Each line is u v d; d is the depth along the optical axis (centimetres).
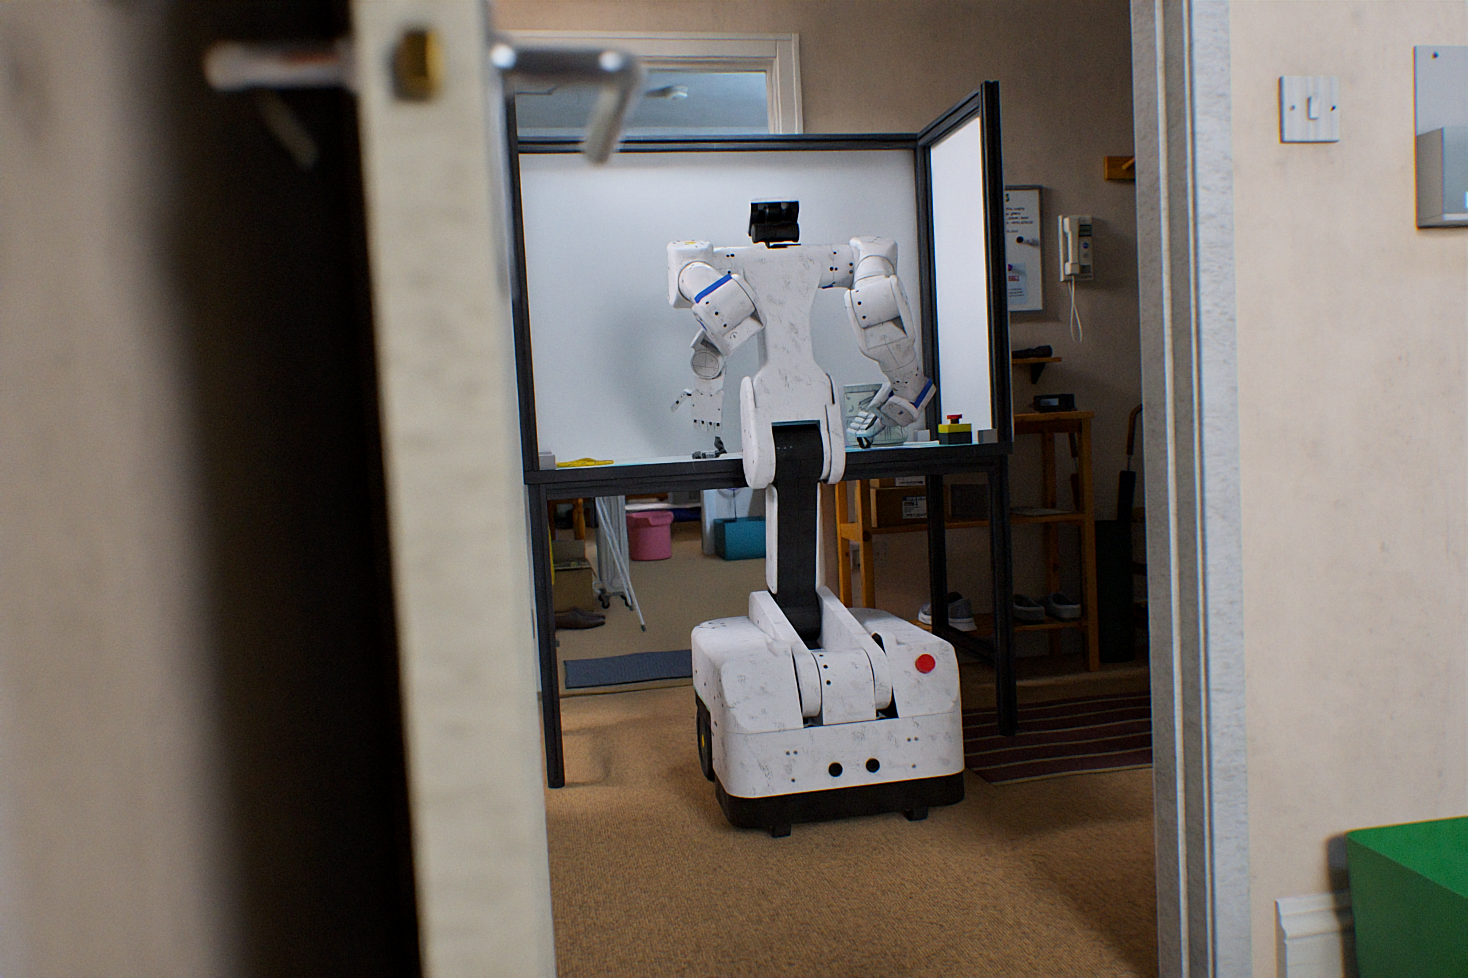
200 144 65.7
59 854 40.6
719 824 237.6
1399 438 151.2
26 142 41.9
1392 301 149.8
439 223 37.1
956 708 229.6
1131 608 367.1
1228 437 144.7
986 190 279.0
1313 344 147.9
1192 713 149.9
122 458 49.6
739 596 547.1
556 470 262.4
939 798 229.0
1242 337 145.8
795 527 259.5
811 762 223.2
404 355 37.1
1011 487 378.7
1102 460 384.5
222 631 63.5
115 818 46.1
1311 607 150.1
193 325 61.8
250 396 73.7
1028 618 351.3
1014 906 190.9
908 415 254.1
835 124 360.1
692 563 687.5
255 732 69.3
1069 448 381.9
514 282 258.2
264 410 77.5
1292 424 148.0
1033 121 372.8
